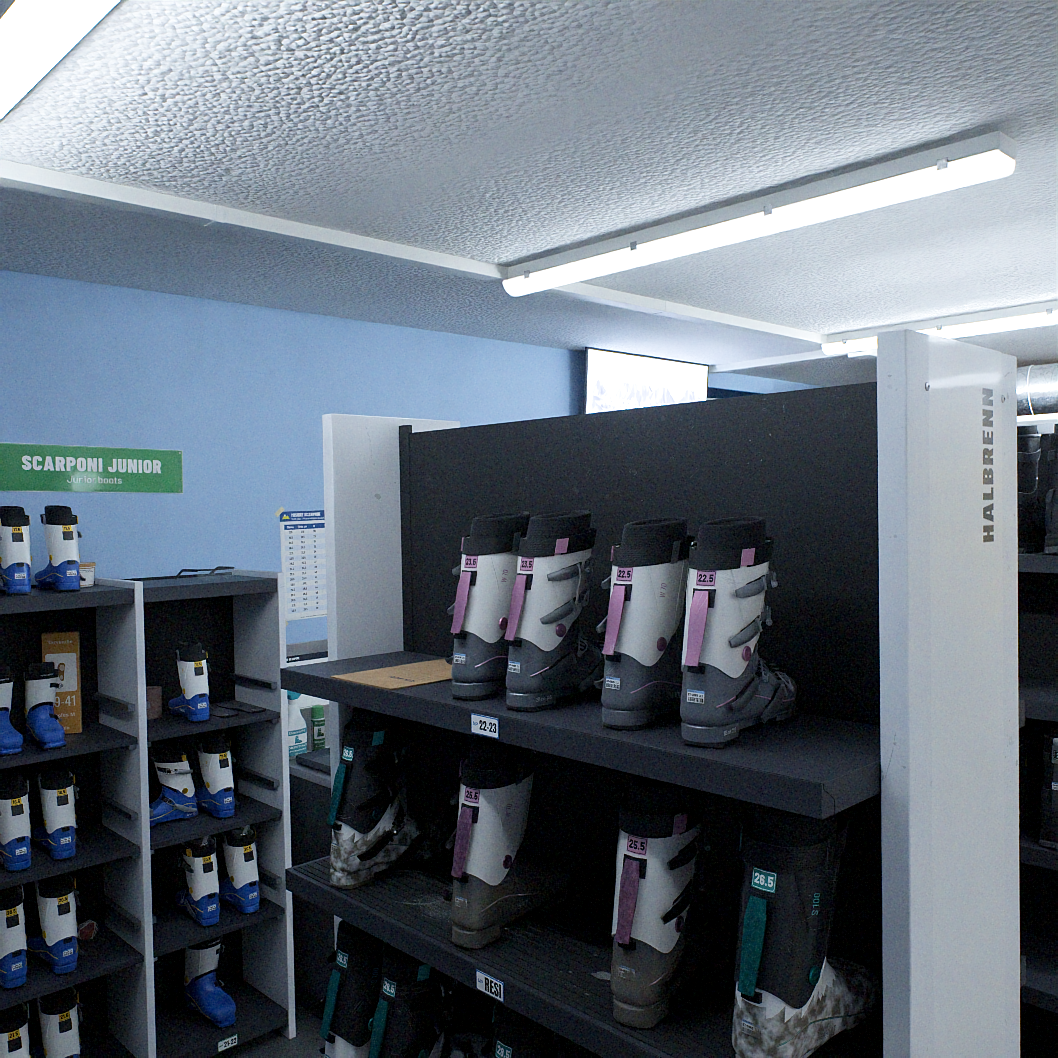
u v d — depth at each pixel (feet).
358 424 7.374
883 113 6.338
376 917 6.144
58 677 10.018
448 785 7.320
